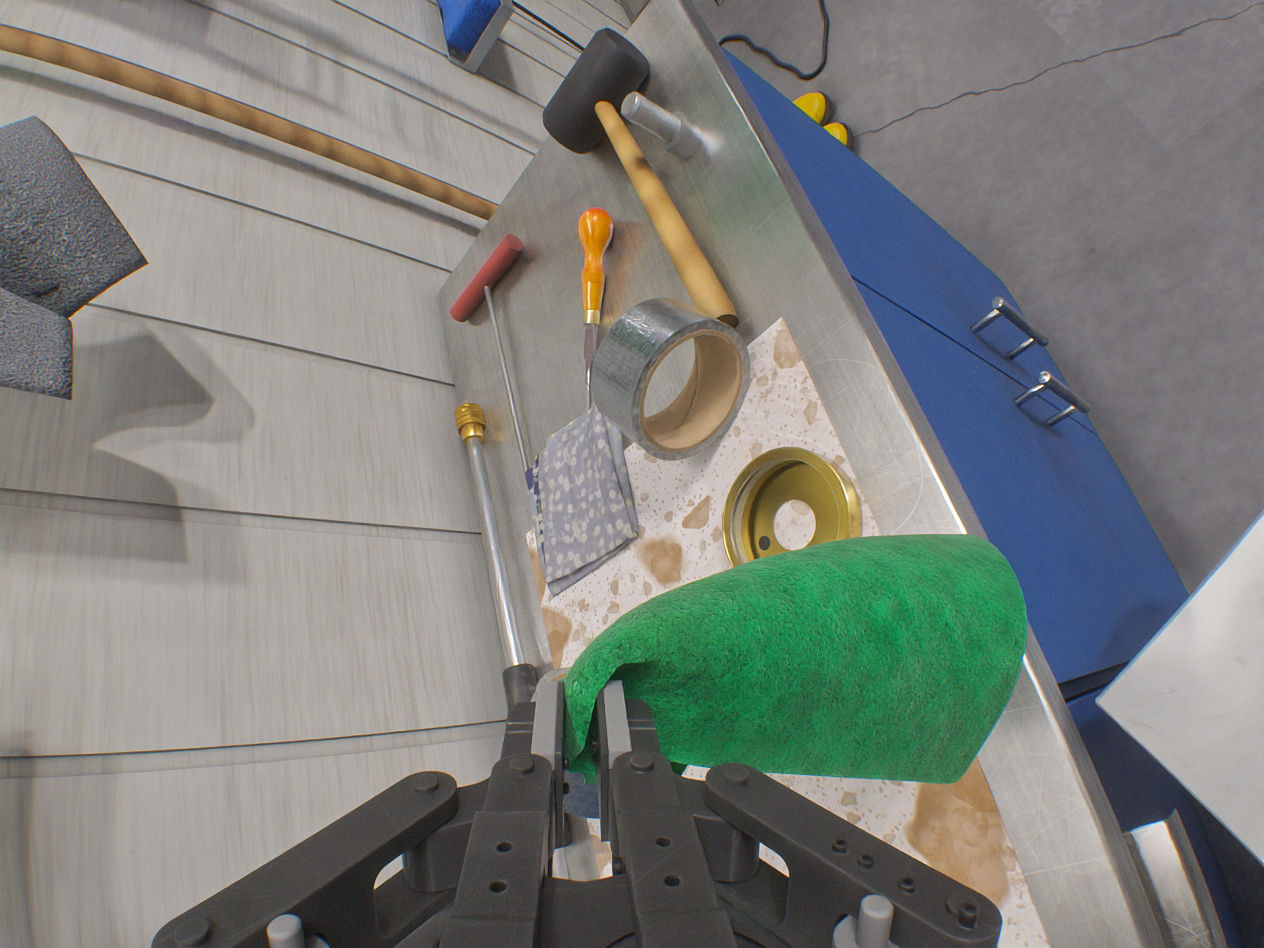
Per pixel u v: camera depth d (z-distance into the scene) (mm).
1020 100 1201
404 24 1161
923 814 351
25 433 482
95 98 665
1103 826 294
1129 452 1027
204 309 639
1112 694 316
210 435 584
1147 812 384
